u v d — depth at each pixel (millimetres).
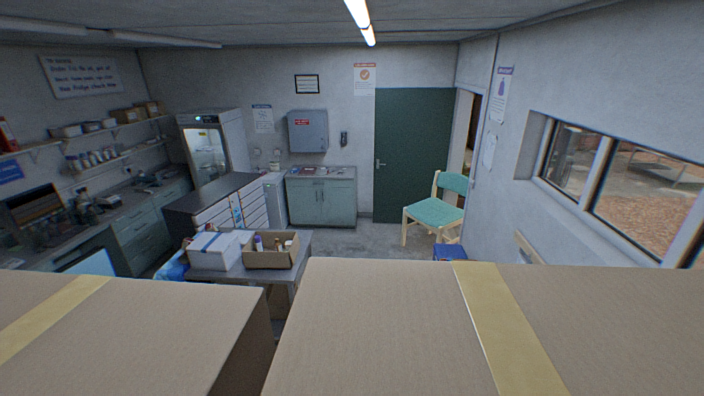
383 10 1468
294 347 214
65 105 3019
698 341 213
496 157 2357
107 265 2126
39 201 2581
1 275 366
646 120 1036
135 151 3651
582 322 230
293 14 1546
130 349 268
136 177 3928
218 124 3581
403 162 4070
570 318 234
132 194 3506
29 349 269
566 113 1485
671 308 242
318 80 3845
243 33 2416
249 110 4112
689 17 893
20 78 2626
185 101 4132
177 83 4030
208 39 2896
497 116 2350
